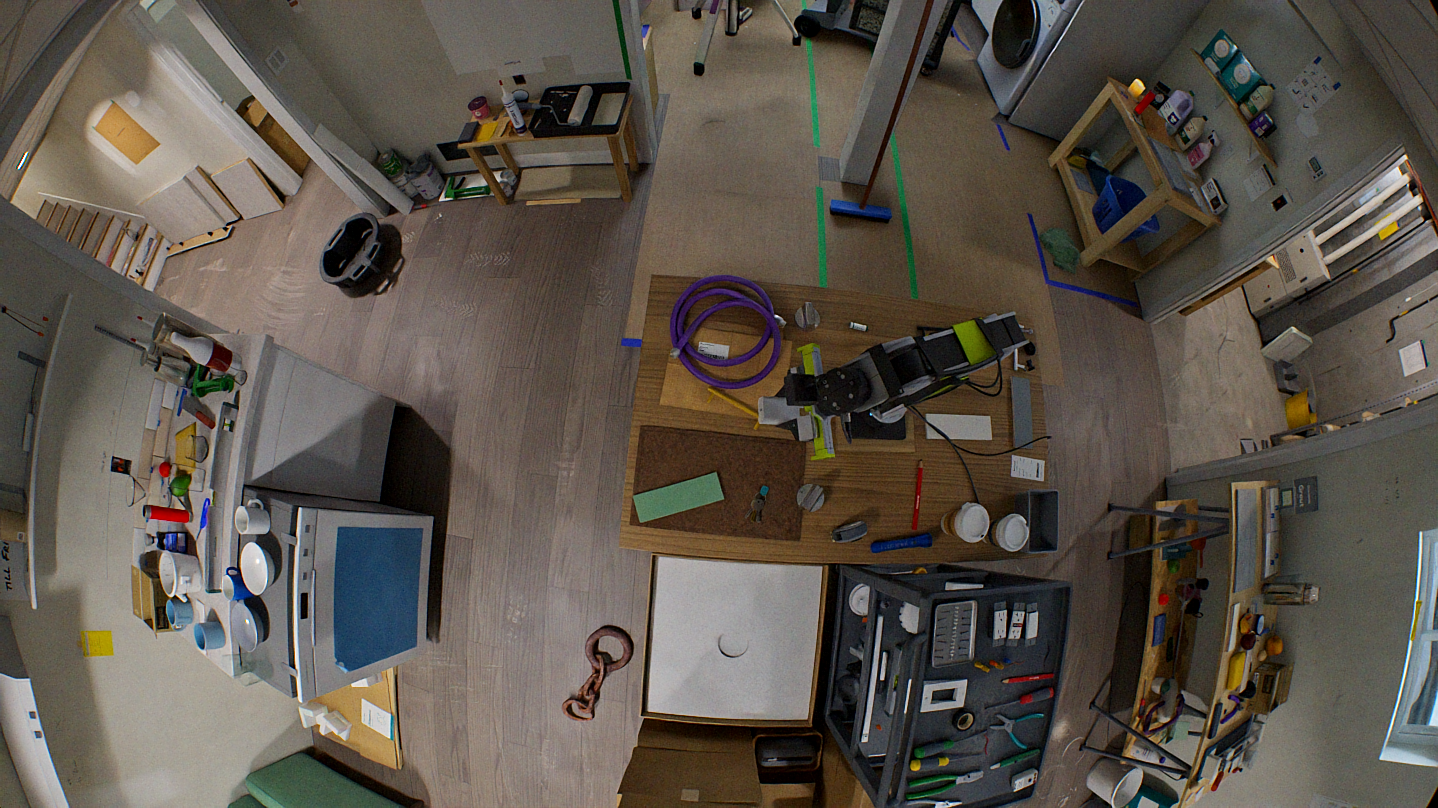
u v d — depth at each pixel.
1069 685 1.514
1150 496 1.733
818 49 2.467
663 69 2.392
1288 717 0.507
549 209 2.114
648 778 1.055
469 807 1.387
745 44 2.468
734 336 1.131
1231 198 1.176
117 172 1.207
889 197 2.134
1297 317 1.559
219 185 1.857
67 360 0.408
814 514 1.028
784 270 2.015
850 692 1.438
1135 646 1.532
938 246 2.063
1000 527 0.904
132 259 1.872
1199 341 1.970
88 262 0.442
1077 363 1.916
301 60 1.156
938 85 2.409
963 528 0.895
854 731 1.101
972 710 0.807
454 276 2.027
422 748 1.457
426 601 1.526
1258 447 1.776
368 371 1.907
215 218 2.084
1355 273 0.868
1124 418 1.842
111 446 0.615
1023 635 0.834
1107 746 1.390
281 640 0.803
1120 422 1.837
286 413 1.106
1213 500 1.380
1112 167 2.049
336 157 1.585
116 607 0.522
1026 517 0.956
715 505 1.030
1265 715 0.643
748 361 1.115
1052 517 0.962
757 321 1.145
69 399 0.424
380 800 1.196
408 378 1.896
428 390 1.881
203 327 1.044
